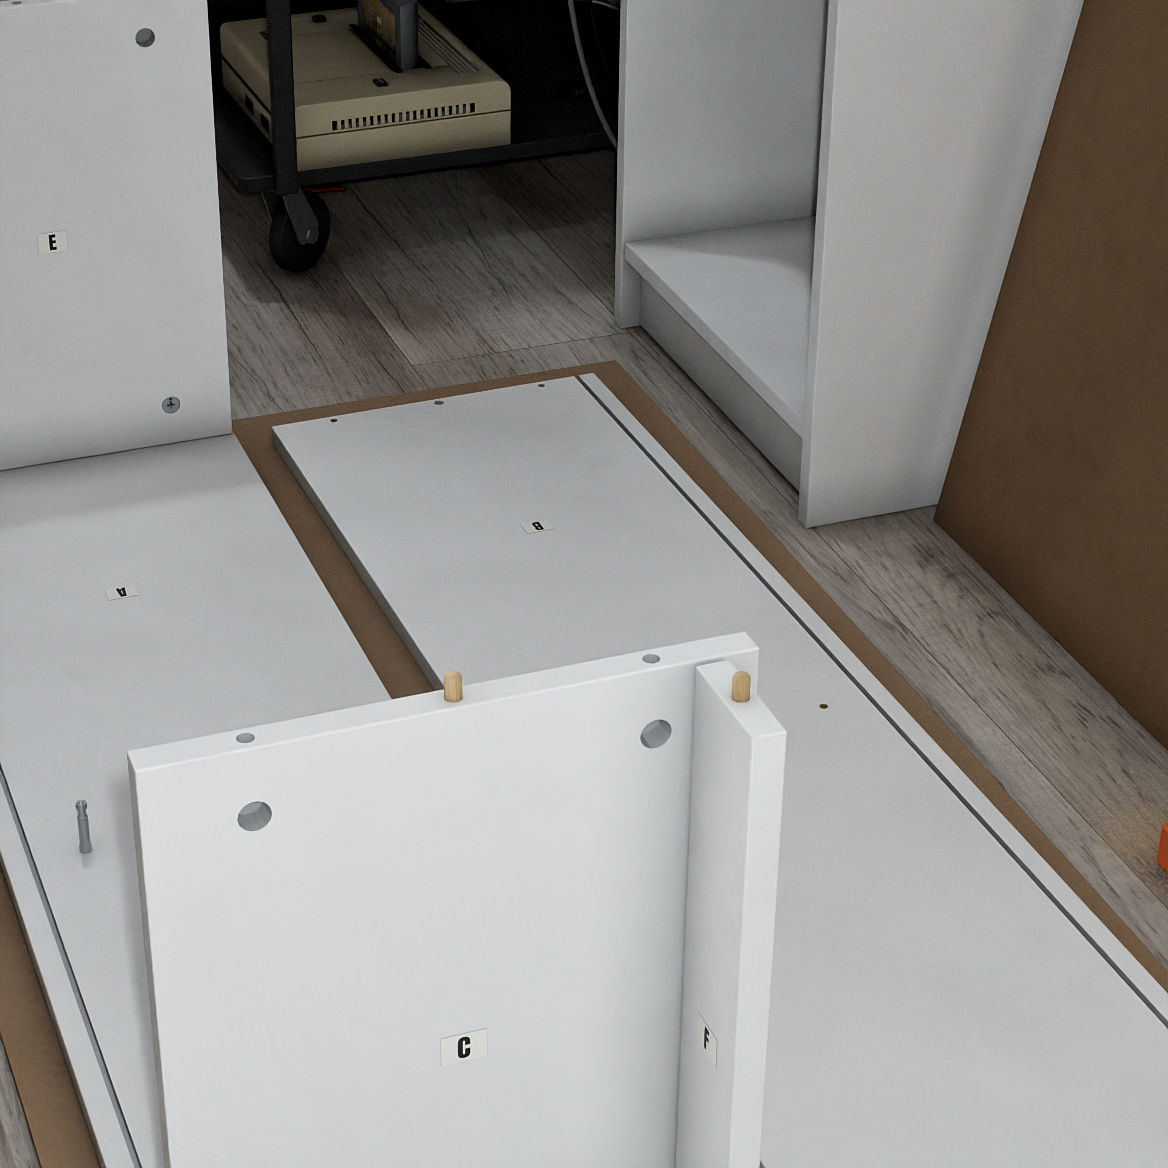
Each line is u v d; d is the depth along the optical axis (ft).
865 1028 4.951
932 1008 5.003
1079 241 6.199
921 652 6.223
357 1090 3.935
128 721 5.811
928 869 5.381
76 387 6.764
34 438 6.789
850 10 6.056
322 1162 3.979
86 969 5.071
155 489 6.726
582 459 6.894
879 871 5.373
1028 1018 4.980
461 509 6.655
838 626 6.293
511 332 7.710
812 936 5.188
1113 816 5.661
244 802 3.610
